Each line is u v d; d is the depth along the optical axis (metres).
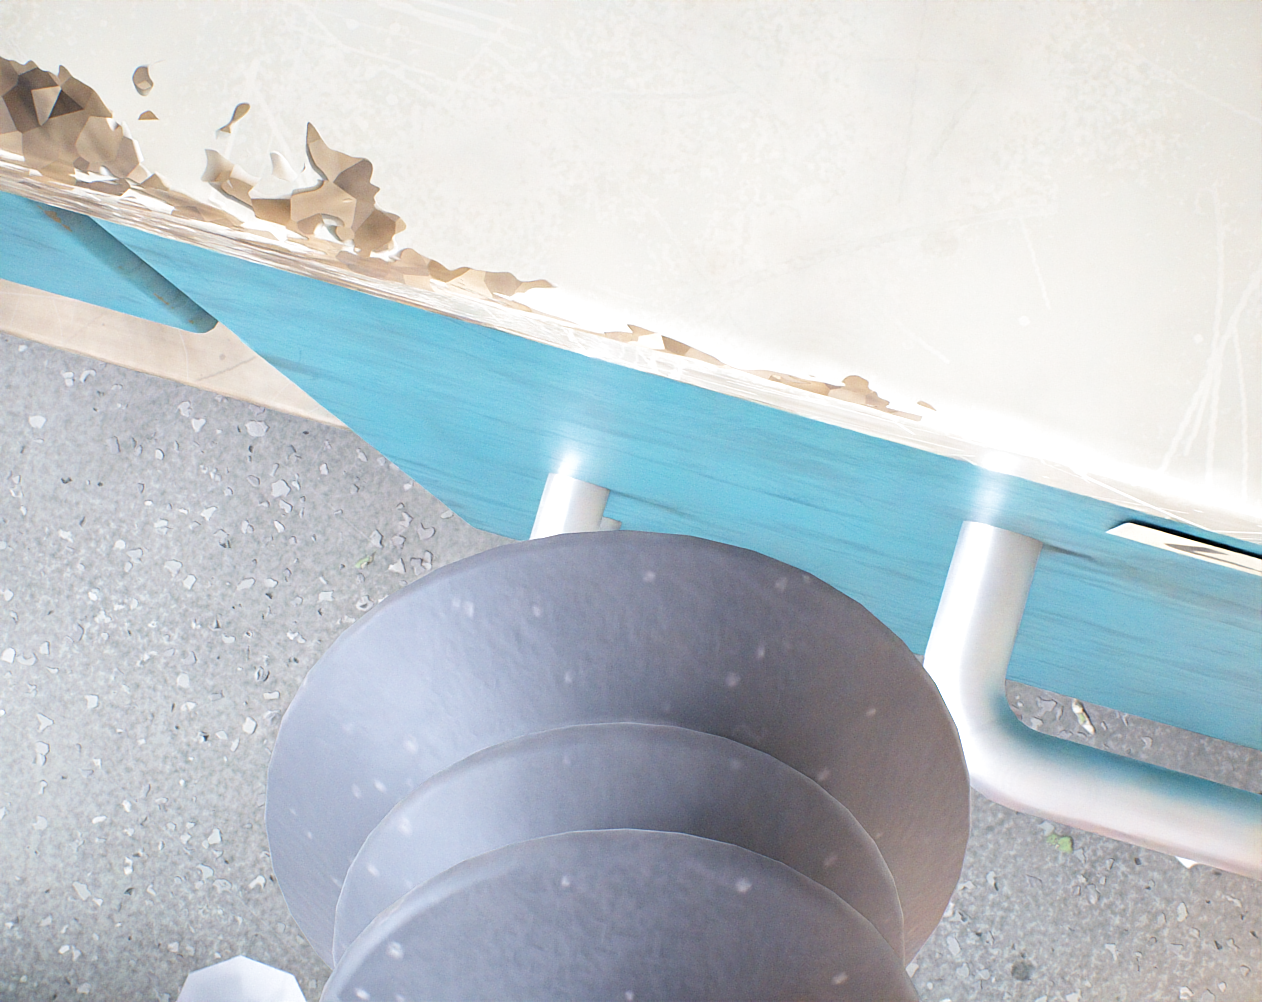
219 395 1.198
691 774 0.111
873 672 0.117
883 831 0.119
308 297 0.402
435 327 0.394
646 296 0.333
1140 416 0.331
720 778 0.111
